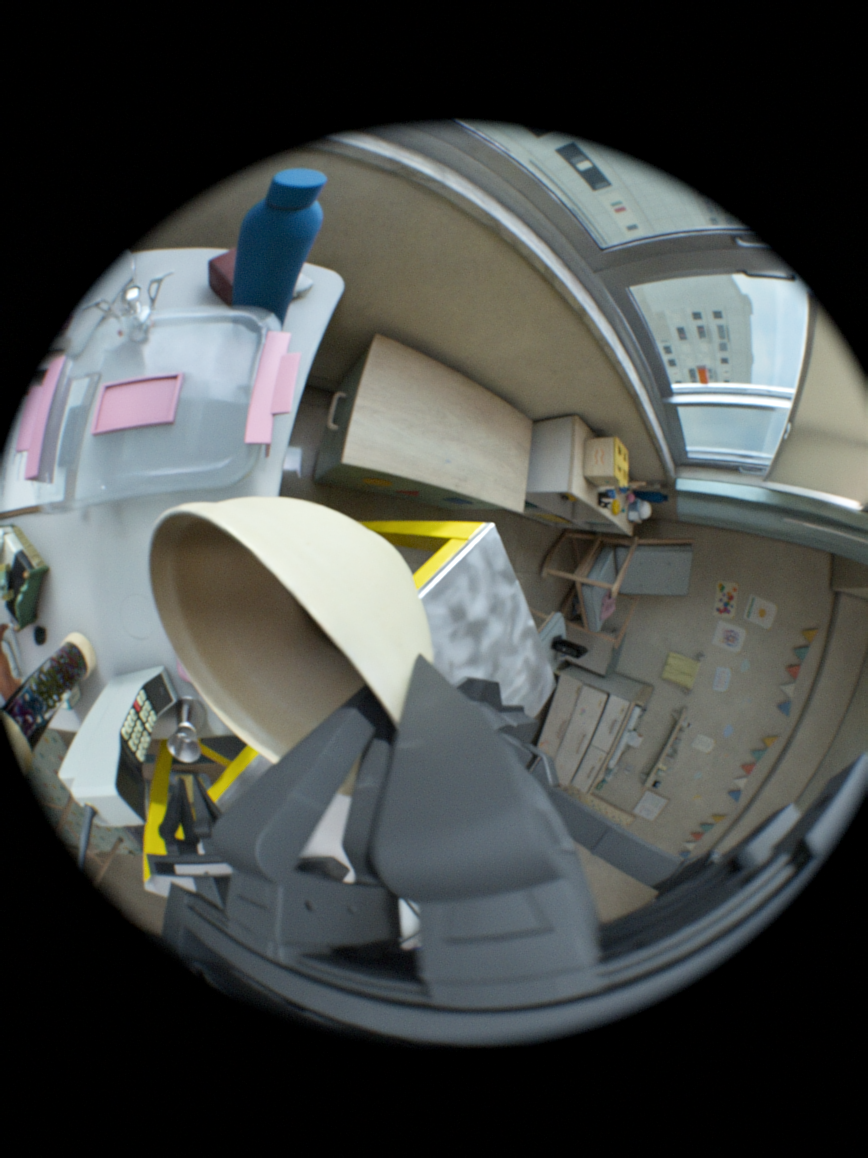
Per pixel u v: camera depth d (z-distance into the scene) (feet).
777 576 3.728
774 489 2.092
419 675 0.236
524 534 5.789
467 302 1.336
